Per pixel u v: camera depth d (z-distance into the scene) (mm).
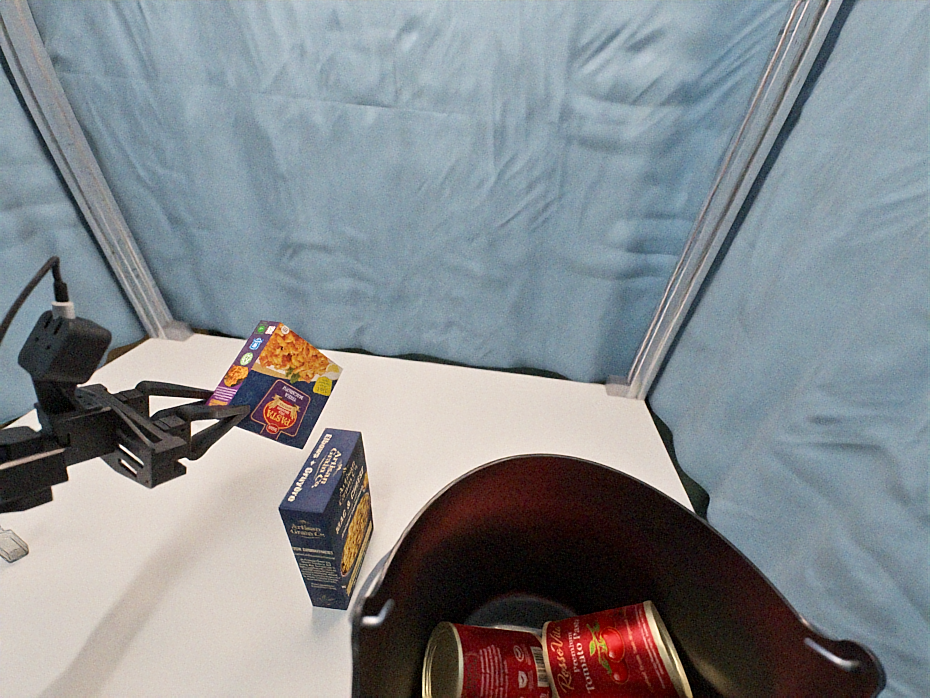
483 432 720
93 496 574
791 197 527
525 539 444
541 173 652
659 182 629
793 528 477
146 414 387
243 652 431
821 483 442
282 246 796
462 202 697
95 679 408
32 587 474
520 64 572
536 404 799
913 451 353
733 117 590
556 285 775
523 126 615
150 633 442
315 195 721
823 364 440
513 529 433
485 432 720
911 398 363
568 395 831
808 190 505
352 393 790
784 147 548
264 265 841
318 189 717
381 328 869
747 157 557
